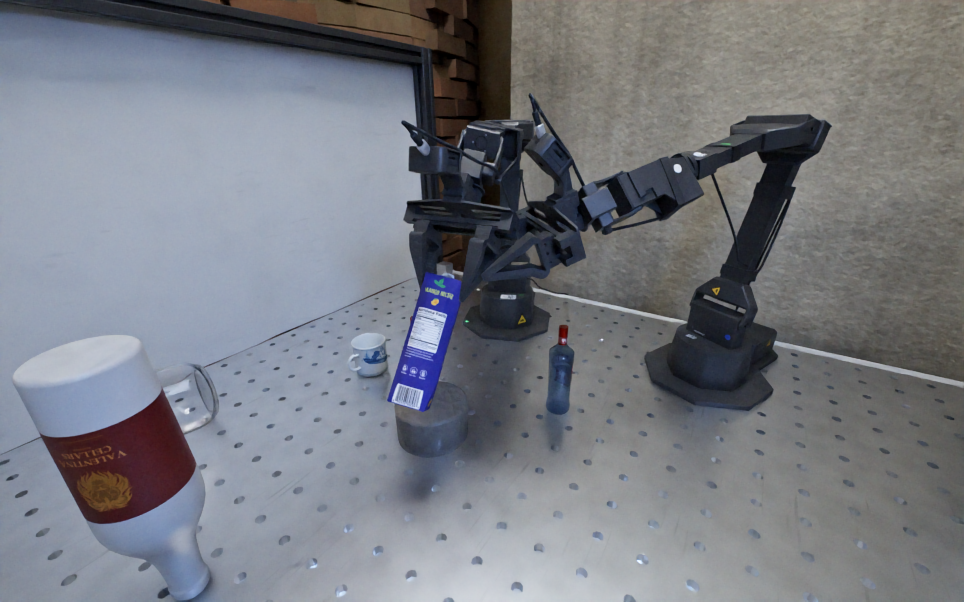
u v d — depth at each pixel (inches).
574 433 24.84
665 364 31.17
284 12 47.16
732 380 27.60
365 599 16.25
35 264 23.37
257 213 33.16
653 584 16.67
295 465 22.71
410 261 49.45
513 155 23.07
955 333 30.48
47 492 21.19
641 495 20.66
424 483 21.48
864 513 19.58
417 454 23.19
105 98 24.21
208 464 22.85
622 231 41.58
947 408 26.65
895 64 27.51
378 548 18.41
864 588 16.44
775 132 22.12
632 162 38.78
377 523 19.35
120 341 12.97
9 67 20.96
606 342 35.14
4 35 20.60
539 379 30.14
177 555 15.15
